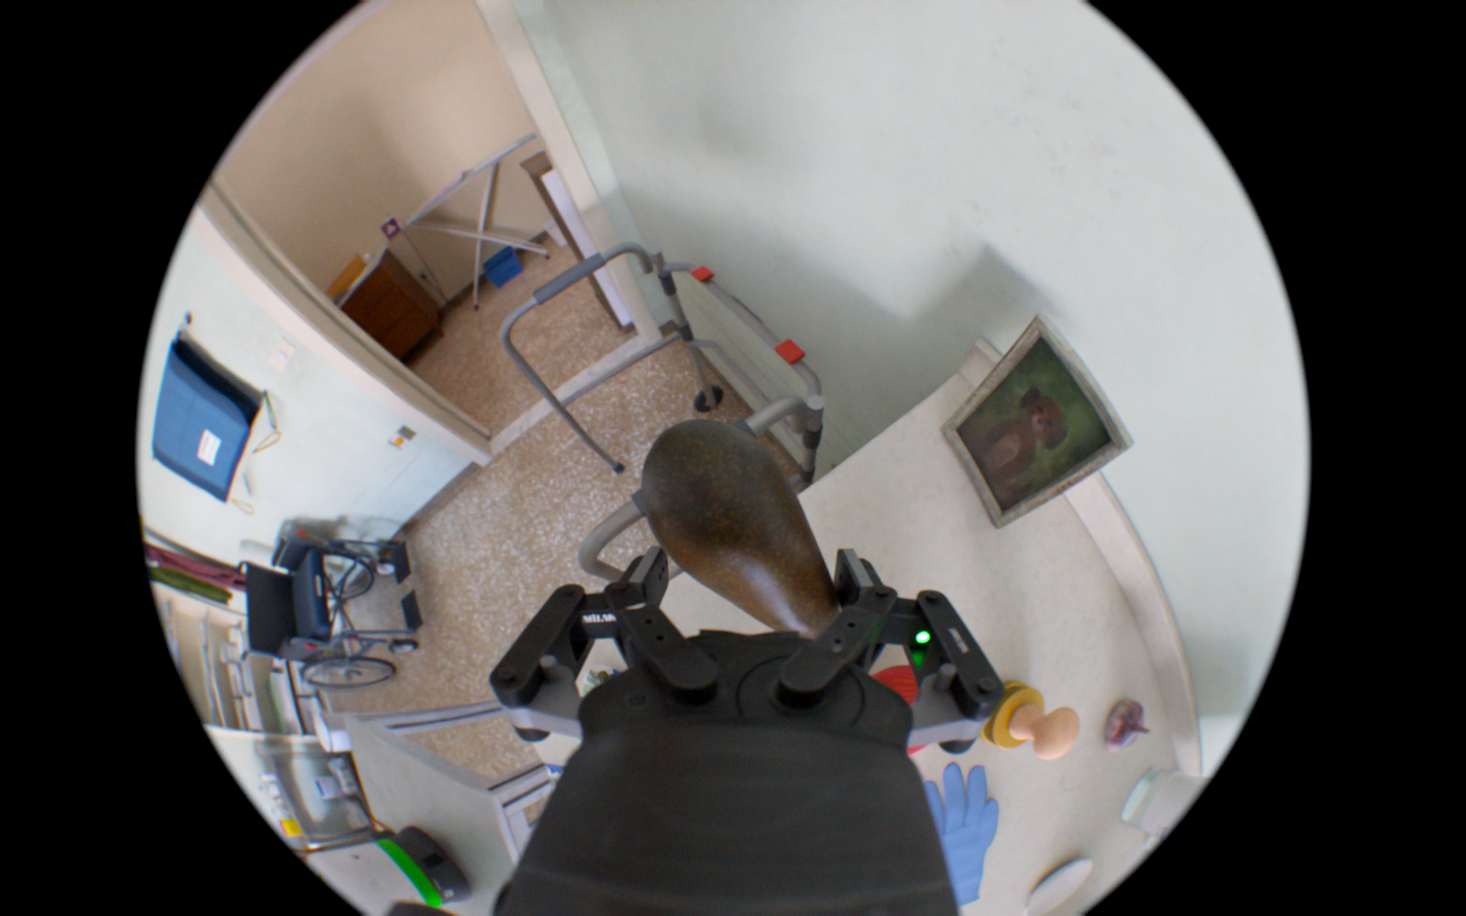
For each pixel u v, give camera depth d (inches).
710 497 5.01
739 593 5.46
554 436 58.37
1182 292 2.73
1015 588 9.18
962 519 10.53
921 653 4.16
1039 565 9.23
